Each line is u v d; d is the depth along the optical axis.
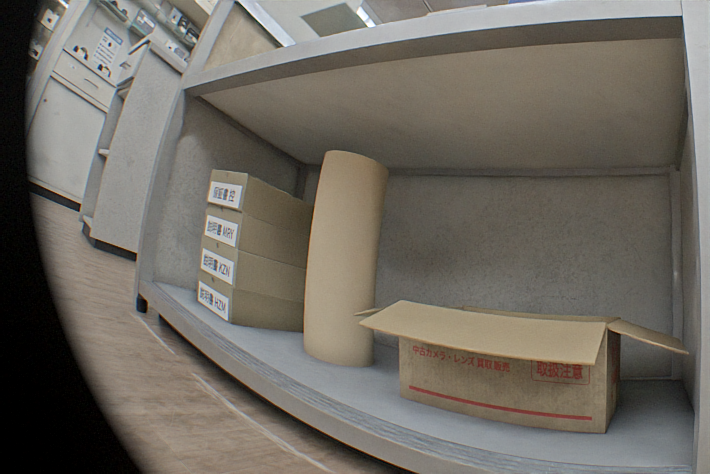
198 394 0.232
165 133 0.509
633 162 0.944
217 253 0.509
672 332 0.807
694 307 0.580
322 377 0.395
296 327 0.626
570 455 0.320
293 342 0.526
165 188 0.491
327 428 0.275
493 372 0.444
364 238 0.630
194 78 0.563
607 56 0.559
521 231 0.949
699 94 0.404
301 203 0.735
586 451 0.335
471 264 0.923
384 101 0.679
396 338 0.847
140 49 0.783
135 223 0.684
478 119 0.745
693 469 0.271
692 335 0.591
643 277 0.877
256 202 0.588
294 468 0.209
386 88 0.635
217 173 0.585
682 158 0.850
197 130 0.629
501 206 0.980
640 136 0.807
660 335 0.582
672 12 0.453
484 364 0.450
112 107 0.740
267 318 0.547
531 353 0.375
